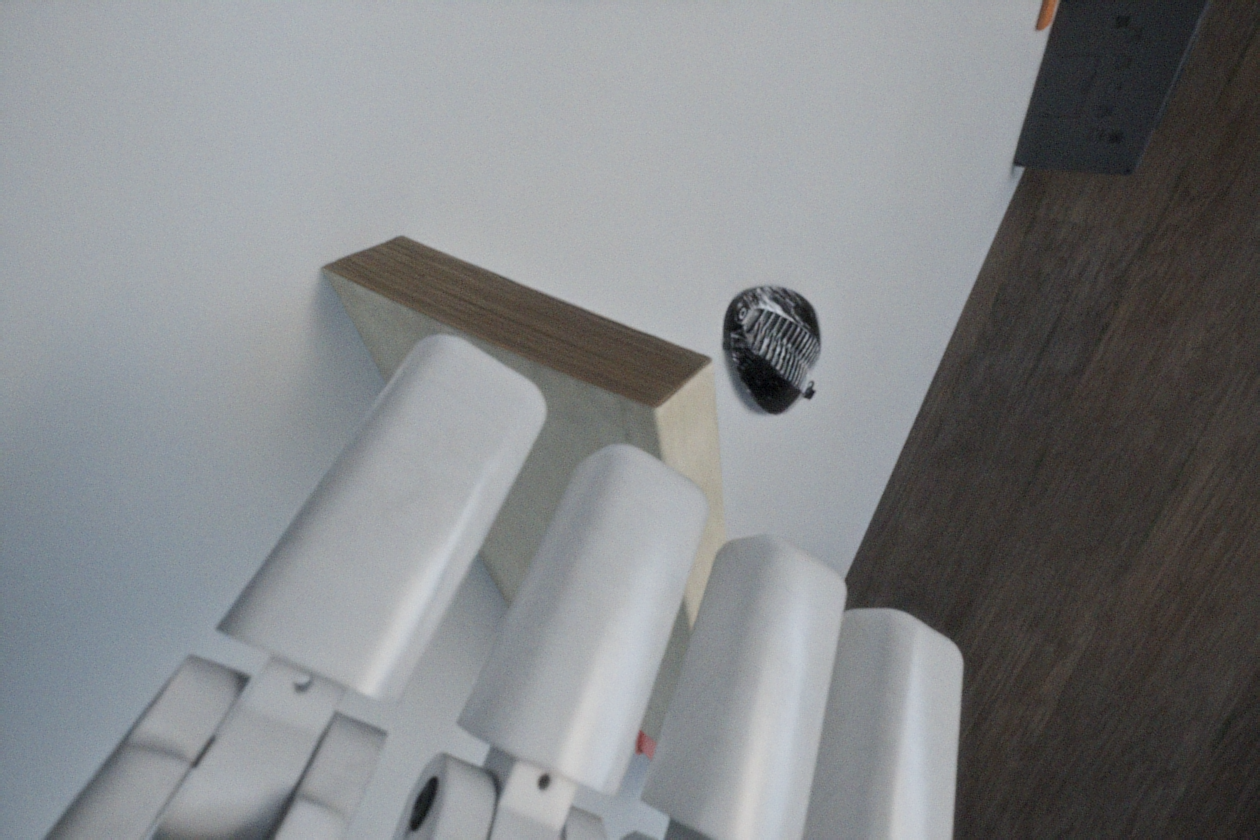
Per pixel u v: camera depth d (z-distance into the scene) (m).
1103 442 0.599
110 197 0.112
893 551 0.712
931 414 0.699
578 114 0.184
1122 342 0.597
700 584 0.120
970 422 0.673
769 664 0.056
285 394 0.149
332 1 0.127
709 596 0.064
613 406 0.091
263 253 0.134
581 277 0.211
